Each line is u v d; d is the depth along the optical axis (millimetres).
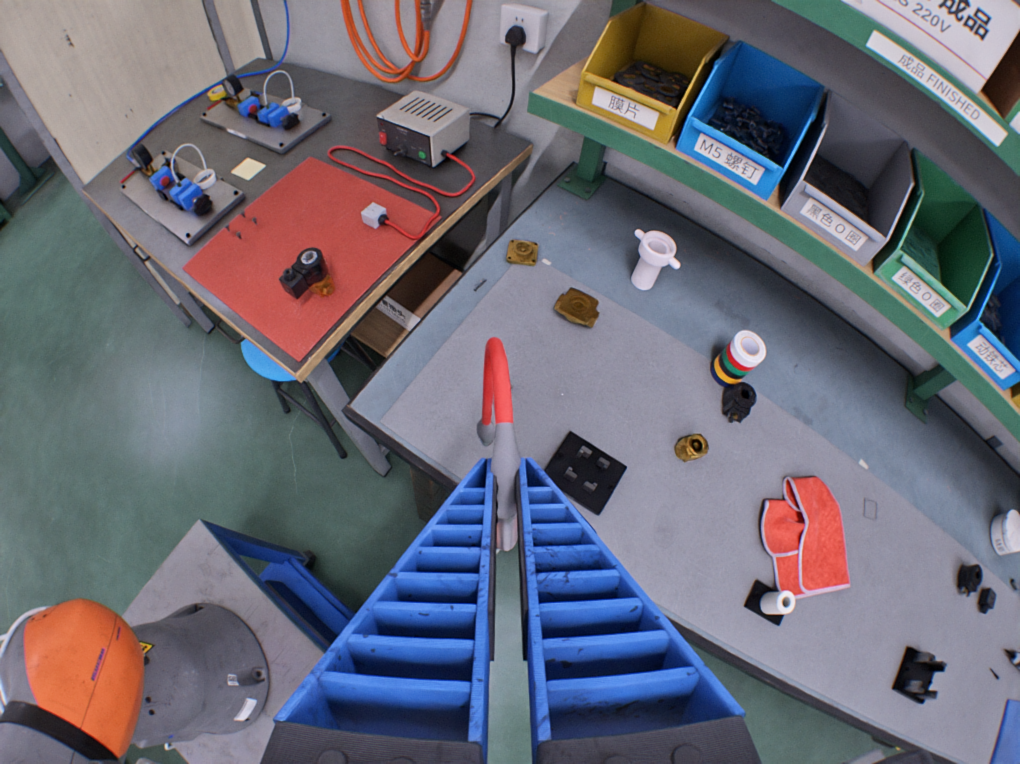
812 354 757
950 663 508
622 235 839
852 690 508
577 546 107
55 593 1135
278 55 1148
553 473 630
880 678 512
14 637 263
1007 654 497
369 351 1612
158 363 1550
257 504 1366
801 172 442
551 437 666
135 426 1437
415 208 839
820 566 590
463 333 729
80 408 1446
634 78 545
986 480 664
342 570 1304
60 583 1155
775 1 285
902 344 713
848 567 594
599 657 77
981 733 433
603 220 853
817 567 589
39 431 1385
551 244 818
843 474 660
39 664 241
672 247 704
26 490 1275
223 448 1433
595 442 666
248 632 655
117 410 1457
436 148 846
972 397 653
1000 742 408
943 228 474
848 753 1053
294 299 743
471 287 769
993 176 383
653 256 698
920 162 436
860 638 544
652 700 68
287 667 648
